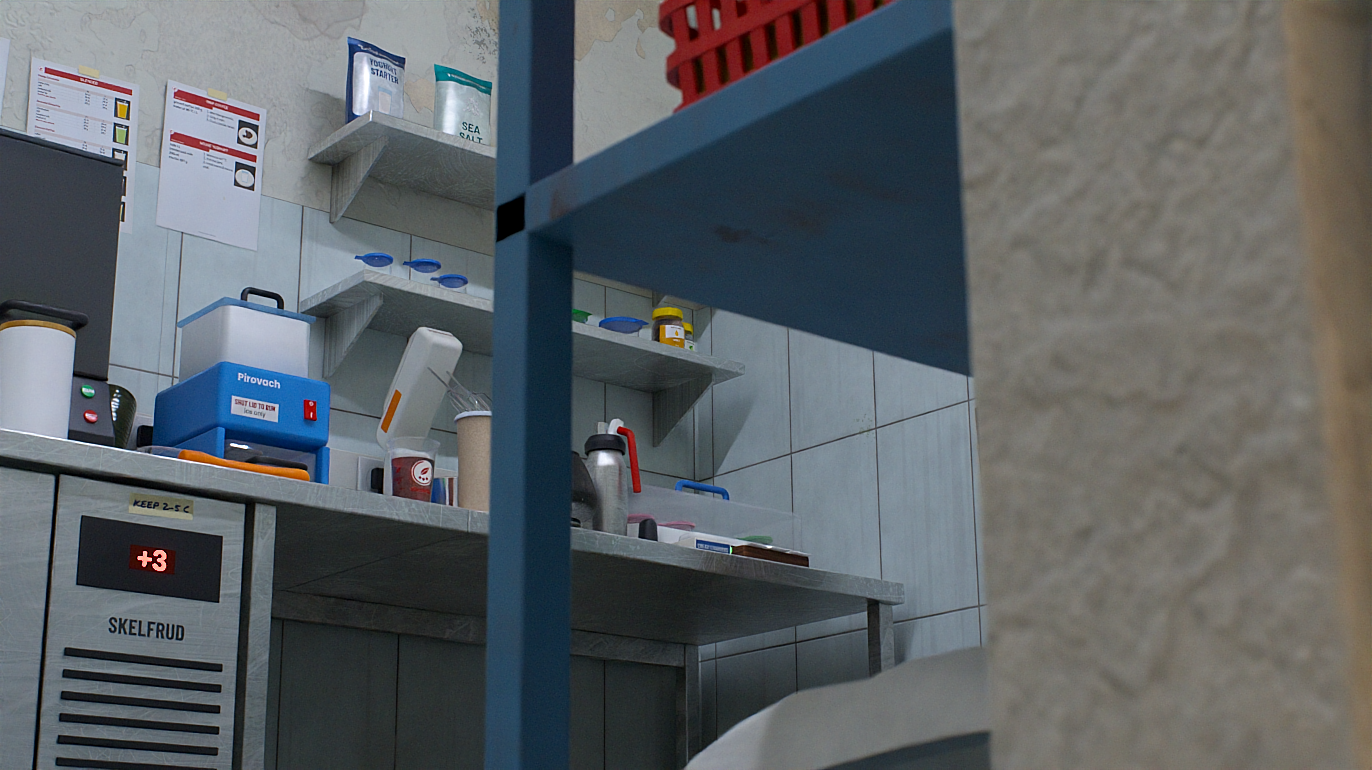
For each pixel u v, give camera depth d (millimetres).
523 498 1043
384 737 3818
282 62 4025
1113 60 612
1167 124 591
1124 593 573
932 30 869
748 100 958
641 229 1079
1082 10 625
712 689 4323
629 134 4598
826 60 920
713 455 4460
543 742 1016
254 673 2963
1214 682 544
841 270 1143
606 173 1037
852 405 4148
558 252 1096
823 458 4186
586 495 3460
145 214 3740
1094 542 584
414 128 3889
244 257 3858
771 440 4321
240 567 2986
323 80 4080
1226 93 576
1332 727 514
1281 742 525
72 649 2783
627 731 4197
